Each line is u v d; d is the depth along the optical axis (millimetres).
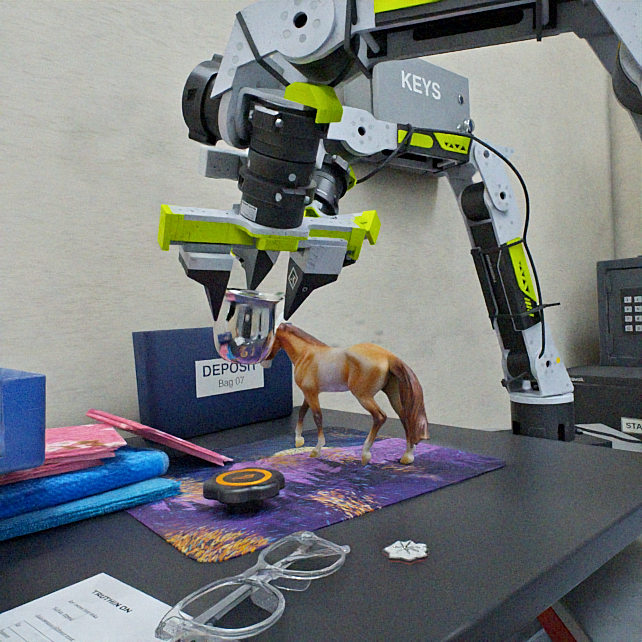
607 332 1624
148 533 445
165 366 757
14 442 392
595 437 888
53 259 763
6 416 388
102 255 806
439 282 1323
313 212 646
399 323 1226
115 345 816
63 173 773
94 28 805
